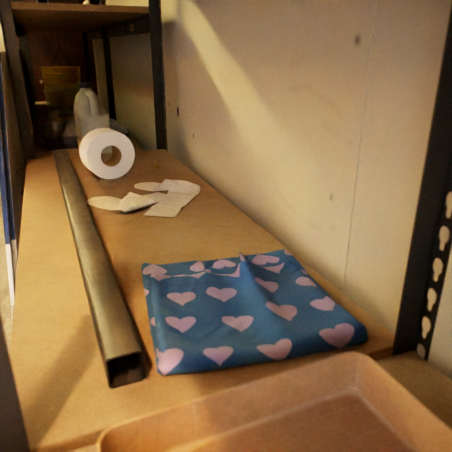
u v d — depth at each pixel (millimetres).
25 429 383
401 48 566
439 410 448
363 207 681
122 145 1205
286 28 818
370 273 686
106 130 1191
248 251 794
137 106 2249
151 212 972
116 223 918
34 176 1246
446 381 487
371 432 418
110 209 984
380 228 651
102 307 549
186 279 680
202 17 1216
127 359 516
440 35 509
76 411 445
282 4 820
